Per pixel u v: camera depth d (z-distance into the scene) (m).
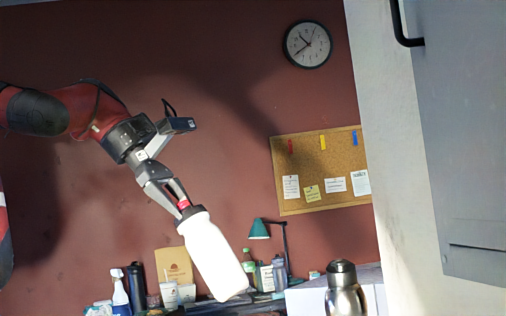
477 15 0.830
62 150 4.677
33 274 4.618
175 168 4.773
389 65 1.121
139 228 4.724
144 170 1.619
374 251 4.938
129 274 4.334
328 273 1.451
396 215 1.174
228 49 4.857
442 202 0.983
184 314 4.141
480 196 0.878
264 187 4.851
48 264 4.634
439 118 0.955
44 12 4.699
